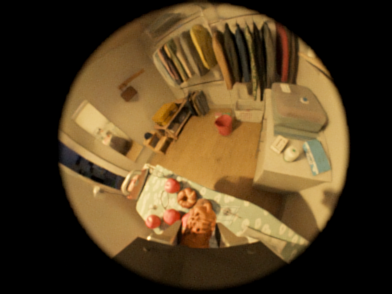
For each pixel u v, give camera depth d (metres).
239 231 0.279
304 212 0.364
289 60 0.691
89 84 0.668
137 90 1.465
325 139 0.317
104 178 2.719
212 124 1.932
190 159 1.661
